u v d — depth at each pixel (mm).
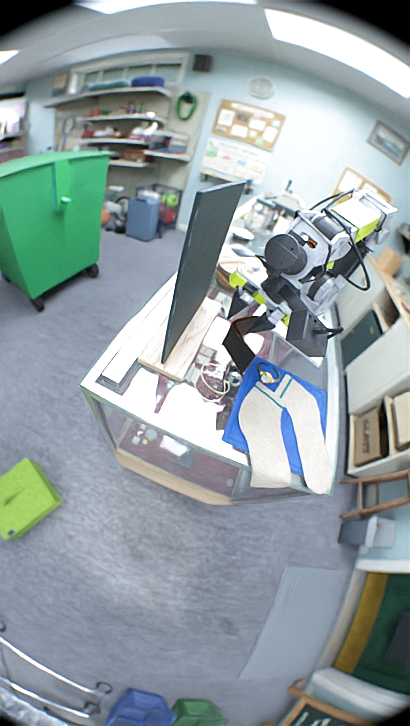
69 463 1075
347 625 720
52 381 1292
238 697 380
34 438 1081
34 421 1130
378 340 1539
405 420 1027
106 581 788
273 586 919
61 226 1168
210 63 780
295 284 343
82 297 1727
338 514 1237
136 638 622
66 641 492
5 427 1049
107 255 2129
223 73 901
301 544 1091
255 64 711
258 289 375
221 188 196
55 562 763
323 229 275
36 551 760
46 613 565
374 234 313
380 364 1424
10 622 429
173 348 418
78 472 1065
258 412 401
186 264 234
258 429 381
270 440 379
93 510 982
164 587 840
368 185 1418
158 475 827
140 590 803
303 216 266
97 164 991
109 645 554
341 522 1205
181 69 903
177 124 1563
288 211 1400
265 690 412
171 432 351
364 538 917
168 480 837
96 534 917
